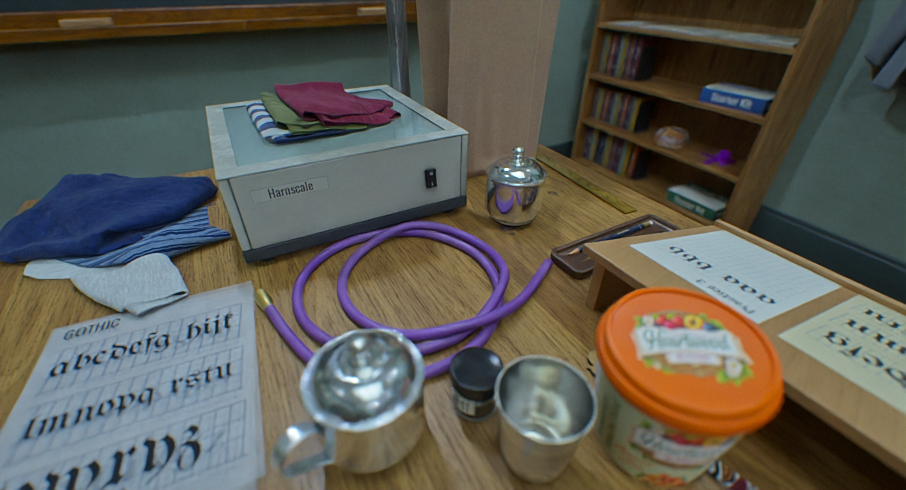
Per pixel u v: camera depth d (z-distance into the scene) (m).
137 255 0.513
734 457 0.326
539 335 0.433
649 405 0.246
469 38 0.607
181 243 0.540
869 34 1.476
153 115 1.510
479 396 0.325
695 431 0.239
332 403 0.266
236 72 1.568
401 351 0.297
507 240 0.585
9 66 1.271
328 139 0.563
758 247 0.526
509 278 0.513
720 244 0.508
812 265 0.485
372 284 0.503
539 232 0.603
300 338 0.429
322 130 0.563
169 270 0.505
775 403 0.240
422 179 0.580
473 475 0.314
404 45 0.730
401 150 0.541
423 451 0.329
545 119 2.442
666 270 0.412
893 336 0.378
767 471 0.316
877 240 1.611
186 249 0.548
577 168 0.797
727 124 1.956
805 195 1.781
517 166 0.568
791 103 1.583
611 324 0.287
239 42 1.525
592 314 0.460
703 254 0.468
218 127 0.593
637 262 0.416
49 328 0.440
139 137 1.523
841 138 1.623
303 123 0.552
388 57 1.816
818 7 1.357
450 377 0.337
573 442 0.262
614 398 0.279
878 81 1.368
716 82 1.949
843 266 1.716
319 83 0.684
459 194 0.627
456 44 0.600
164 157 1.594
